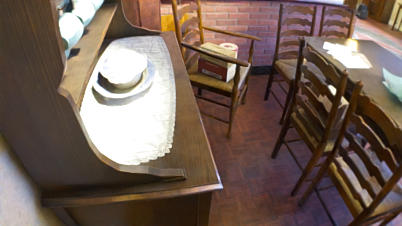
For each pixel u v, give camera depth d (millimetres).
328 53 1495
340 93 967
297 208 1434
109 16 947
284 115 1992
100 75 891
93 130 697
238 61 1497
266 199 1496
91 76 945
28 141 416
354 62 1411
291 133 1984
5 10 265
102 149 640
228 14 2214
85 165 486
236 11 2205
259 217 1396
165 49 1139
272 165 1718
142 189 548
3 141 415
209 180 573
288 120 1521
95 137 675
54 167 474
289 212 1415
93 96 833
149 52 1115
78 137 435
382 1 5129
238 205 1465
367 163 844
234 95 1651
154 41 1220
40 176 484
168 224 710
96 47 692
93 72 970
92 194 528
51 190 521
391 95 1124
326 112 1104
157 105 797
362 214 897
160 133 695
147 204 614
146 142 666
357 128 889
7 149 426
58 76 349
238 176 1643
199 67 1812
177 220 702
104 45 1192
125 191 541
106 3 1136
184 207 656
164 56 1080
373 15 5564
